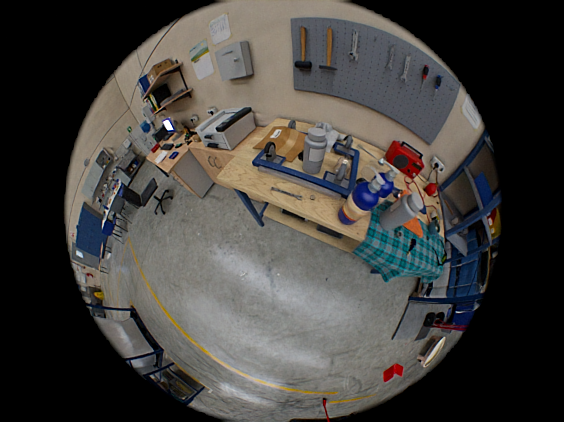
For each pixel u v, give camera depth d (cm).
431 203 45.9
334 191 50.4
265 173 59.0
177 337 71.6
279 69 47.7
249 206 94.5
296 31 17.5
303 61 35.3
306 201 51.3
